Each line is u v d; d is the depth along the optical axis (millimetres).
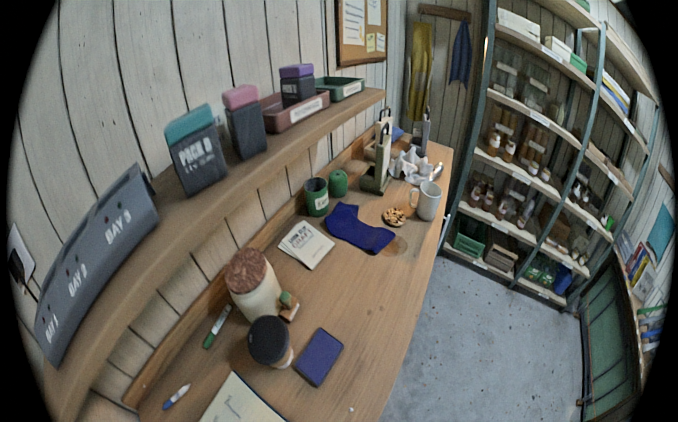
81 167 106
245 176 222
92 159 127
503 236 1436
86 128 100
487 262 1377
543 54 538
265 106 411
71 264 57
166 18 166
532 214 1192
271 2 342
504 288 1324
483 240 1392
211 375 331
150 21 141
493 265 1347
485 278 1428
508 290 1302
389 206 710
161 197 210
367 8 670
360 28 681
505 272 1289
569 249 882
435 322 1250
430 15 1020
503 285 1346
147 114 212
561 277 973
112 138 158
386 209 686
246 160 251
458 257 1613
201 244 400
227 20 278
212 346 380
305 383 346
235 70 349
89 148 116
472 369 965
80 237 75
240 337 406
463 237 1422
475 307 1271
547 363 752
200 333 397
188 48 235
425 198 606
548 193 799
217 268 459
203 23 237
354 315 451
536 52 598
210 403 285
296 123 330
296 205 681
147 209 148
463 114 1280
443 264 1581
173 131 153
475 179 1319
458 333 1163
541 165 1009
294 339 413
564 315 934
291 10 402
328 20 522
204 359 353
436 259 1623
